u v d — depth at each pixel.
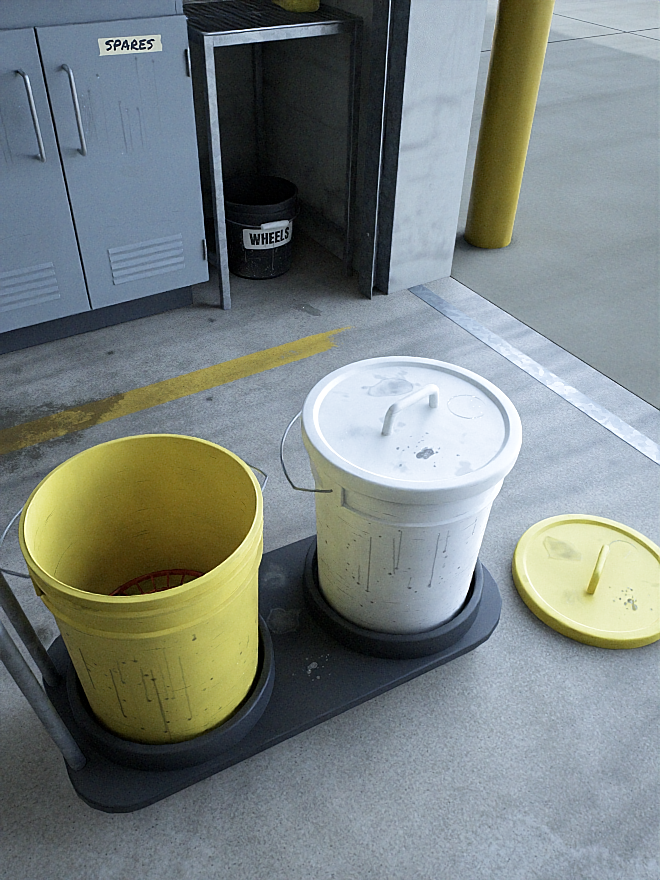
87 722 1.067
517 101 2.328
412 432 1.075
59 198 1.807
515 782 1.162
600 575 1.414
